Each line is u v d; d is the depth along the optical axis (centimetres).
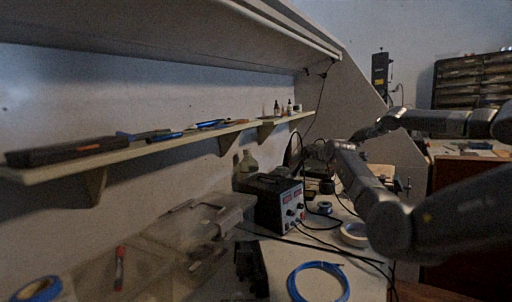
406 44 185.1
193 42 60.8
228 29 60.5
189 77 72.3
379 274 52.4
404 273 137.8
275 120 93.6
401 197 127.7
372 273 52.9
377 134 85.4
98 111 50.8
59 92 44.8
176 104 68.5
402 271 138.1
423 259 33.3
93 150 40.2
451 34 170.0
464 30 166.0
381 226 36.3
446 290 129.9
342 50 123.9
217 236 69.6
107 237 53.4
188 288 53.7
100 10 39.4
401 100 196.7
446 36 171.7
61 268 46.2
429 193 195.8
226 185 90.3
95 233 51.2
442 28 171.7
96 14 39.9
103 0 37.6
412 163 120.7
